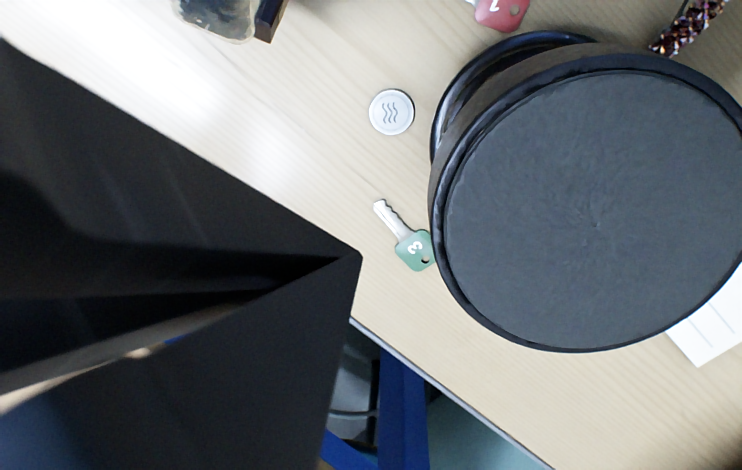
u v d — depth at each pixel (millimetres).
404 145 321
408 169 326
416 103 310
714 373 376
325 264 88
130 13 298
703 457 407
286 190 335
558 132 194
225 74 309
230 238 63
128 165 55
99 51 306
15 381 68
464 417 1311
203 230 60
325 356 66
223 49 303
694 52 293
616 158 196
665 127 191
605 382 383
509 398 393
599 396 388
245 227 68
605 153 196
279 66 305
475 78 276
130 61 308
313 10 293
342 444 417
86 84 314
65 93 52
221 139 324
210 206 63
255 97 313
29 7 299
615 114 190
